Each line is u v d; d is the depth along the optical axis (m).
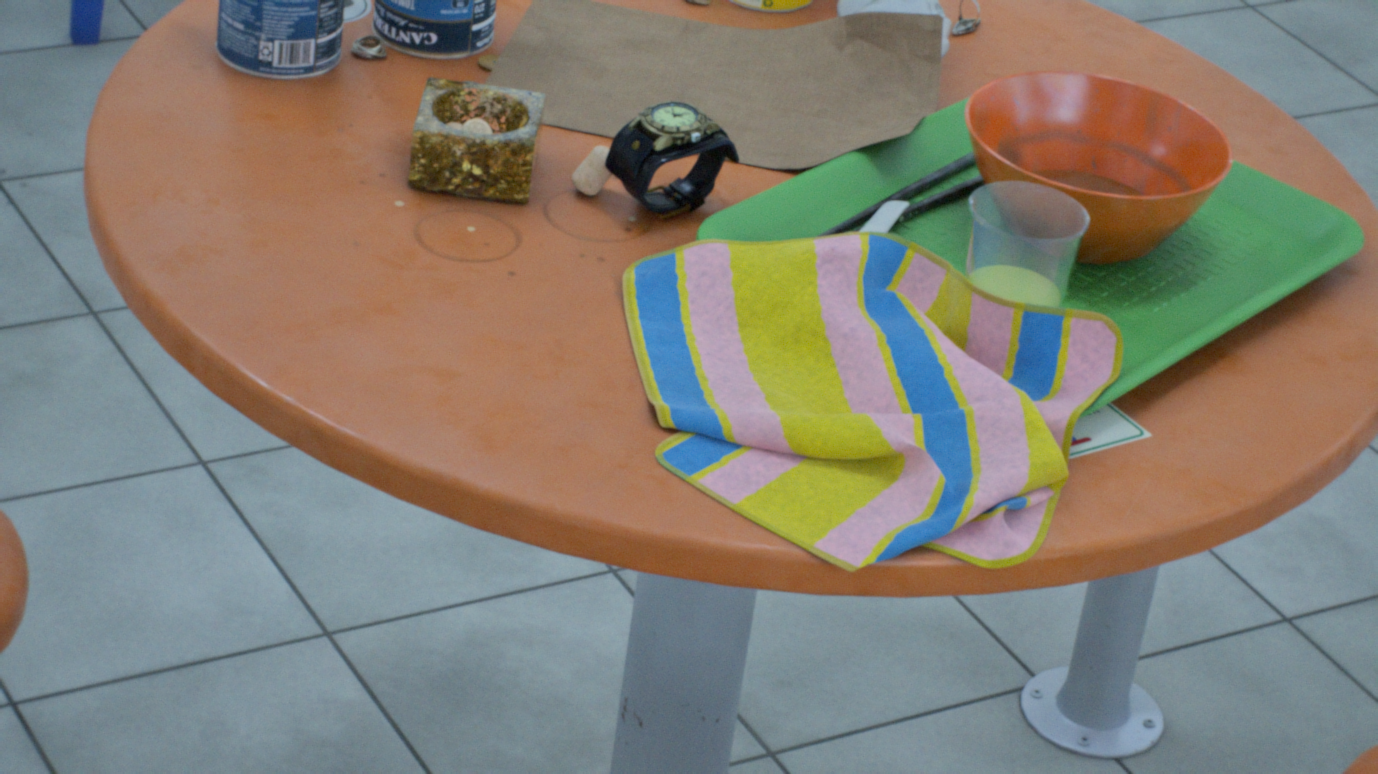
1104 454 1.932
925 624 3.084
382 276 2.002
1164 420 1.975
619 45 2.326
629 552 1.806
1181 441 1.957
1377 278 2.171
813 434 1.875
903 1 2.341
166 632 2.919
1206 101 2.376
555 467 1.842
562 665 2.953
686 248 2.041
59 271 3.436
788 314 1.990
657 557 1.805
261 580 3.006
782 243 2.043
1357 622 3.183
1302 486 1.950
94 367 3.283
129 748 2.771
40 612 2.920
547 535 1.813
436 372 1.914
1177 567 3.225
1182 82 2.399
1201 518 1.889
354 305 1.968
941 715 2.963
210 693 2.851
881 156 2.188
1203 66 2.429
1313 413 2.006
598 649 2.981
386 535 3.094
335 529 3.092
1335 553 3.285
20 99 3.756
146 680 2.855
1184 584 3.201
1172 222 2.082
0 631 2.160
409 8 2.254
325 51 2.221
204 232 2.020
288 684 2.876
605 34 2.338
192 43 2.243
